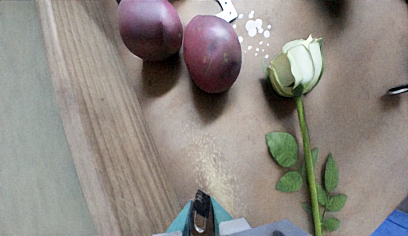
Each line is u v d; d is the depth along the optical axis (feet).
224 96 0.510
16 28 0.268
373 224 0.438
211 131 0.500
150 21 0.331
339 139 0.473
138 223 0.268
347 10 0.517
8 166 0.183
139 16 0.317
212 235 0.466
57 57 0.253
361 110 0.477
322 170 0.466
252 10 0.537
